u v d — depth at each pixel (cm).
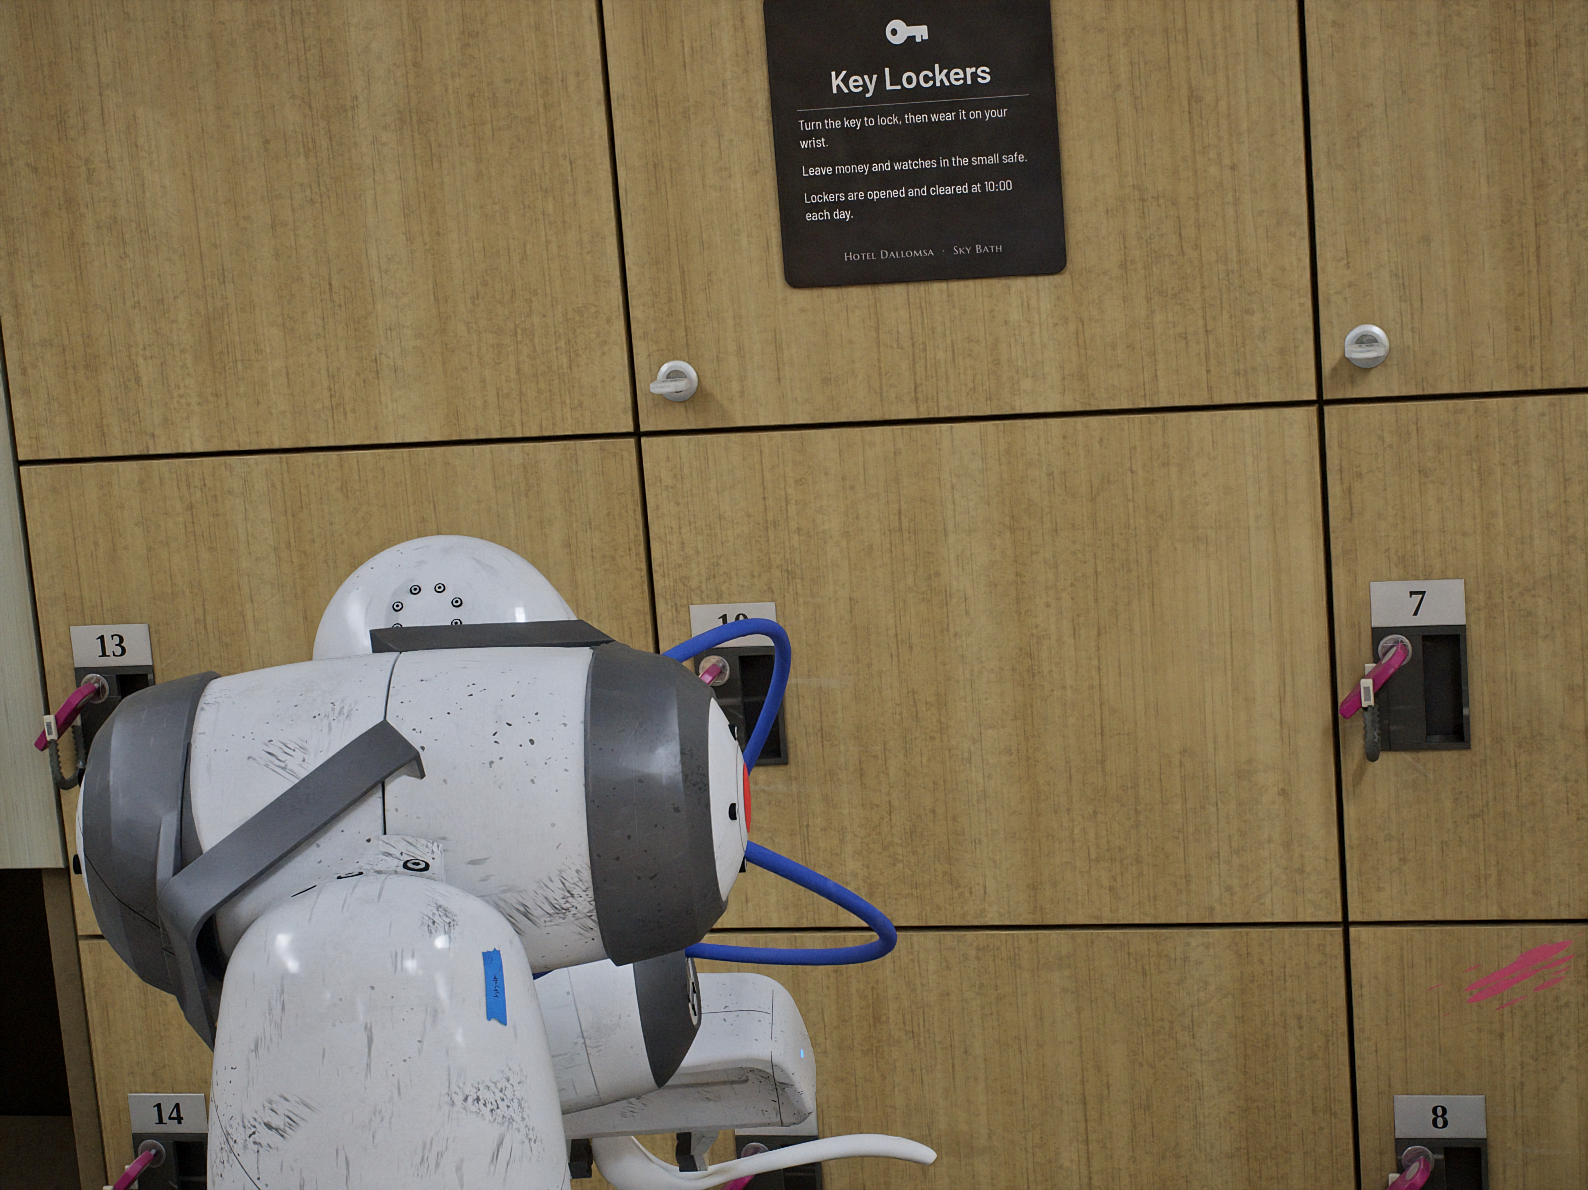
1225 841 214.9
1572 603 206.8
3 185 224.2
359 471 222.8
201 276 222.4
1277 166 205.3
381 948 95.7
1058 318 210.2
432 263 218.7
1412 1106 215.6
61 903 236.7
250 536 225.5
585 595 221.1
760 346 214.9
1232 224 206.6
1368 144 203.8
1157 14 205.0
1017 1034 220.7
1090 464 211.7
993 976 220.3
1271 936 215.5
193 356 223.7
